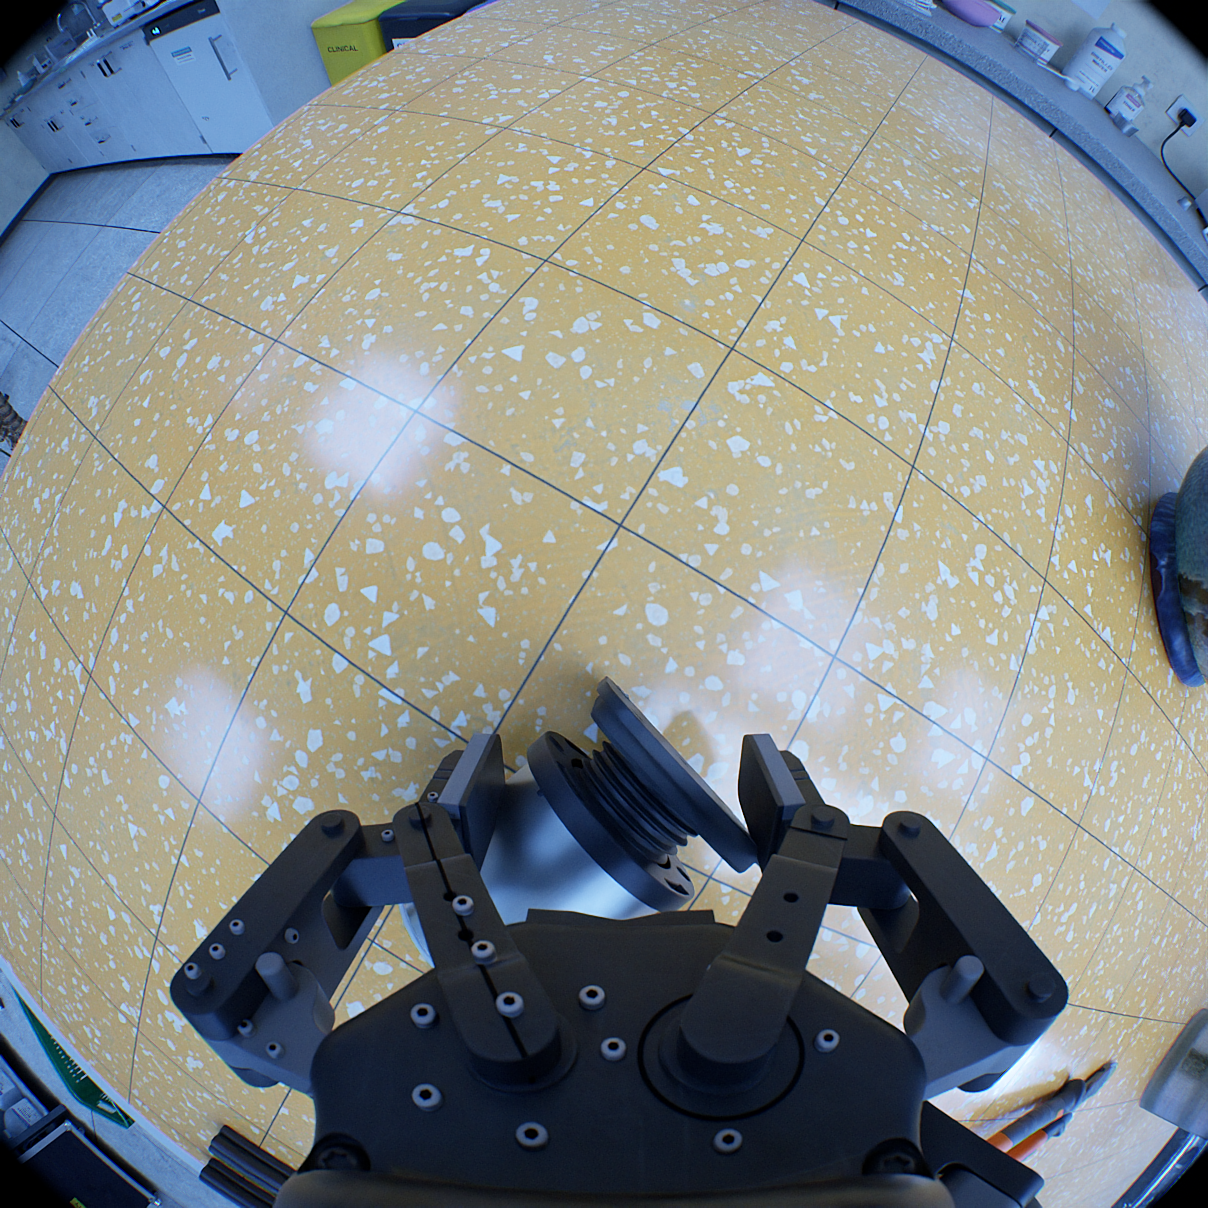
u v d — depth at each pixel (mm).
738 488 202
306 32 750
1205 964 172
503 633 190
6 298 1131
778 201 229
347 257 211
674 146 233
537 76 243
